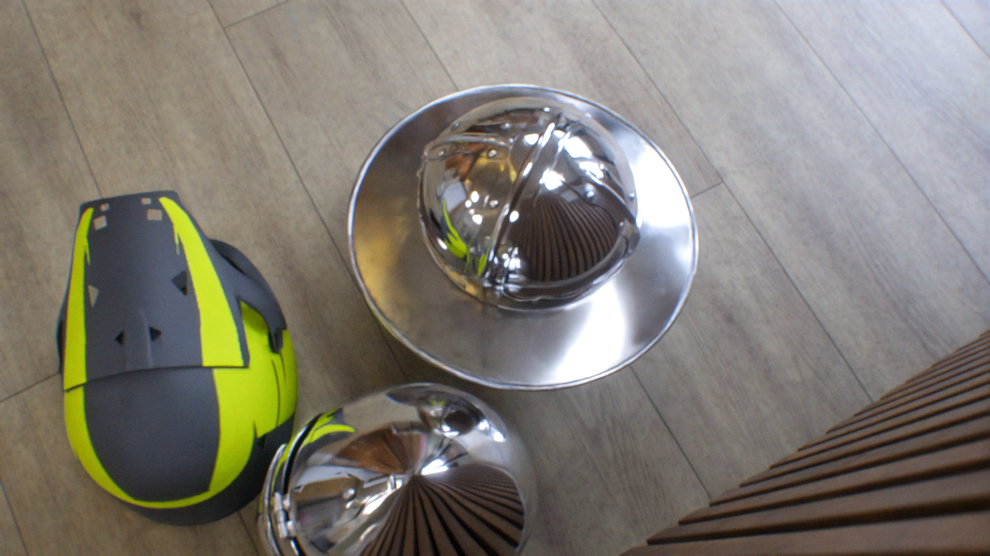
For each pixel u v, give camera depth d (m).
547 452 0.967
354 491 0.602
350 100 1.108
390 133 0.903
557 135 0.728
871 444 0.574
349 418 0.657
